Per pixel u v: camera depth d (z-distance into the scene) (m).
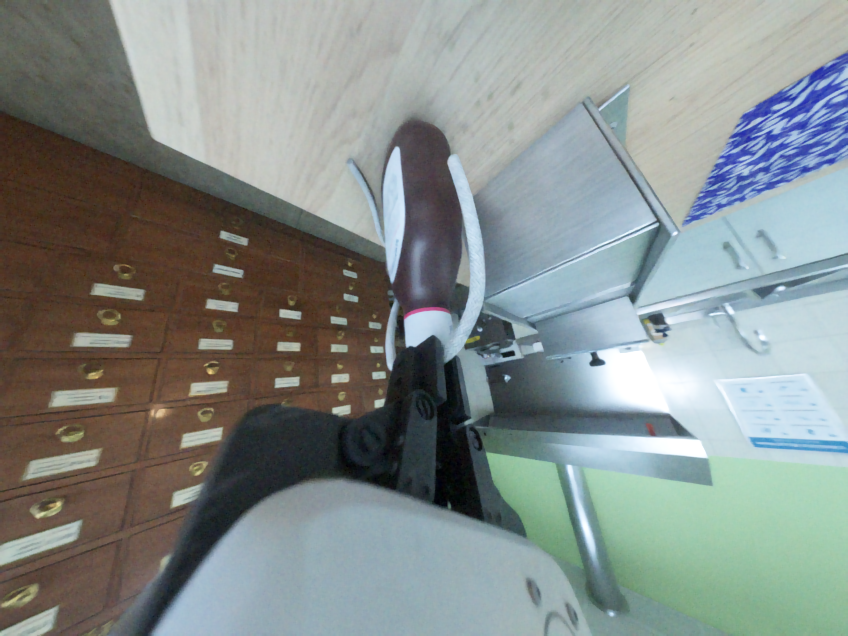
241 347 0.860
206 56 0.120
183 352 0.732
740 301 1.161
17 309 0.527
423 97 0.154
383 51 0.129
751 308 1.157
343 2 0.109
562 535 1.752
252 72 0.129
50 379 0.532
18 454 0.475
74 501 0.507
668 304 1.039
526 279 0.193
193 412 0.706
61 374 0.546
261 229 1.064
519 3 0.117
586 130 0.163
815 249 0.763
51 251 0.590
